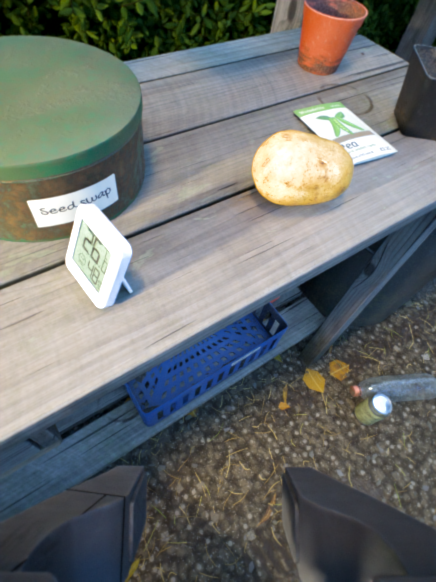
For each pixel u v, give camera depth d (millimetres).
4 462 318
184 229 351
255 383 1118
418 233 646
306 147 327
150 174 391
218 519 911
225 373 863
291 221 373
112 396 866
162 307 300
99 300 283
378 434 1071
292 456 1012
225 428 1032
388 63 607
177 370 914
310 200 356
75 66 337
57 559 78
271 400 1095
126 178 333
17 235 314
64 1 683
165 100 475
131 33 779
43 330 278
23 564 66
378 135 469
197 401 879
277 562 874
